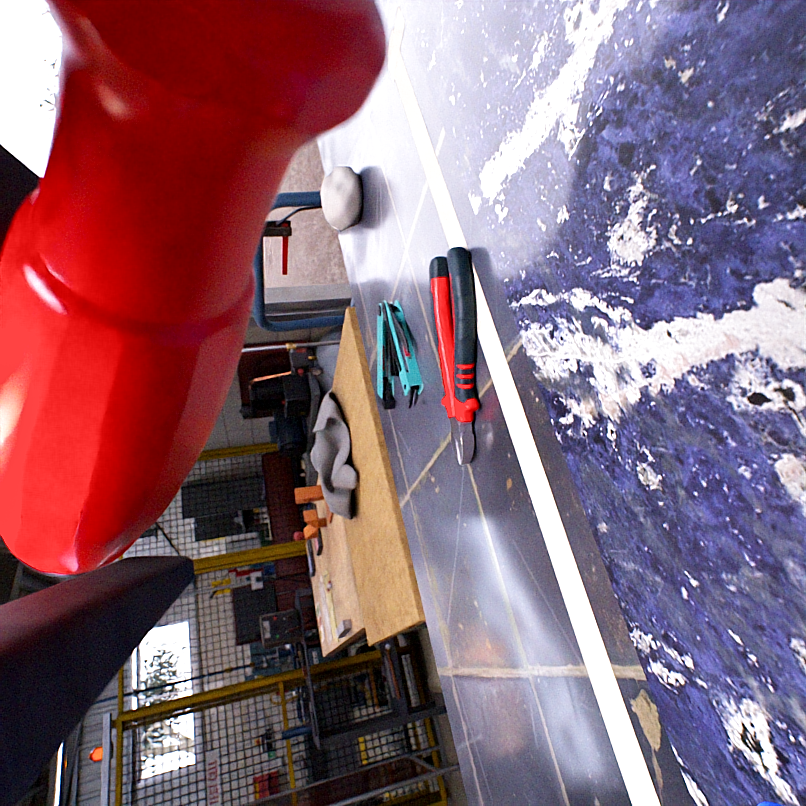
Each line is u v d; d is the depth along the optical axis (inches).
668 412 8.49
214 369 2.24
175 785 288.16
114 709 299.09
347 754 151.21
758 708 7.56
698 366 7.84
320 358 122.08
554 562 12.39
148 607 2.96
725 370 7.41
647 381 8.86
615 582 10.25
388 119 20.45
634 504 9.49
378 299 24.74
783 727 7.23
